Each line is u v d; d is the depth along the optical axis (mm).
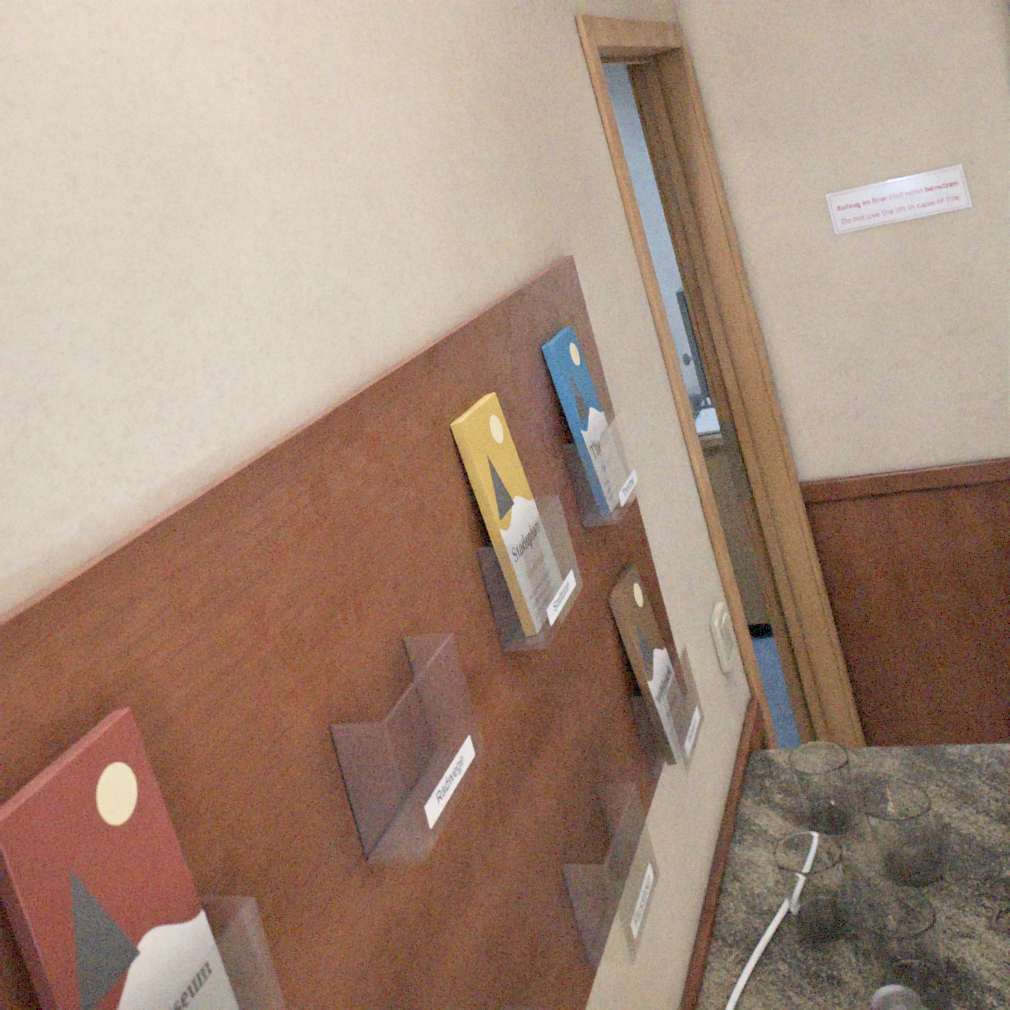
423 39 1246
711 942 1385
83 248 679
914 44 2588
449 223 1196
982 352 2625
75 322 659
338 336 931
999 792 1515
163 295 738
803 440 2814
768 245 2779
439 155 1213
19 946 511
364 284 993
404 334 1041
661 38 2460
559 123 1650
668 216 2764
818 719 2785
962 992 1216
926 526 2729
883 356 2712
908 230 2650
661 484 1709
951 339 2647
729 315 2740
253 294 833
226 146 844
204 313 774
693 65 2787
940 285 2640
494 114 1402
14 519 587
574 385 1353
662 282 4611
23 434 605
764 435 2749
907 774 1604
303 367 872
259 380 815
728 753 1710
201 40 846
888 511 2759
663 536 1656
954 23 2550
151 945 561
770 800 1628
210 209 807
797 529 2750
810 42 2674
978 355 2630
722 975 1329
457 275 1184
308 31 1005
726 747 1707
